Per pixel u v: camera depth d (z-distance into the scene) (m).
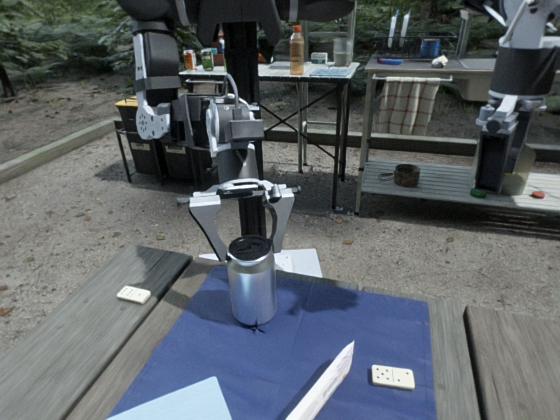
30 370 0.476
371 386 0.441
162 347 0.498
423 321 0.526
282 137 3.381
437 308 0.548
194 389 0.443
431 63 1.864
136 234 2.121
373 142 3.151
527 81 0.365
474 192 2.010
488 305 1.556
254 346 0.497
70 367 0.478
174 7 0.614
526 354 0.473
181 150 2.503
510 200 1.977
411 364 0.465
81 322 0.545
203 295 0.587
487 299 1.586
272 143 3.384
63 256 1.956
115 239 2.074
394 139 3.085
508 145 0.366
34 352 0.500
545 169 2.713
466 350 0.482
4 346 1.446
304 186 2.593
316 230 2.099
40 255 1.971
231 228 2.145
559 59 0.354
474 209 2.246
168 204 2.424
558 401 0.418
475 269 1.755
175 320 0.543
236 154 0.498
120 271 0.647
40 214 2.361
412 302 0.559
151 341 0.511
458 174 2.280
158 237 2.080
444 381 0.444
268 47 2.307
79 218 2.301
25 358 0.492
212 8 0.608
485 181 0.420
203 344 0.503
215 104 0.509
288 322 0.532
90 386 0.463
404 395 0.429
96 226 2.211
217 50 2.365
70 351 0.500
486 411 0.413
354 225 2.132
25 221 2.290
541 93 0.370
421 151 3.067
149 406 0.426
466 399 0.424
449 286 1.664
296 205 2.359
